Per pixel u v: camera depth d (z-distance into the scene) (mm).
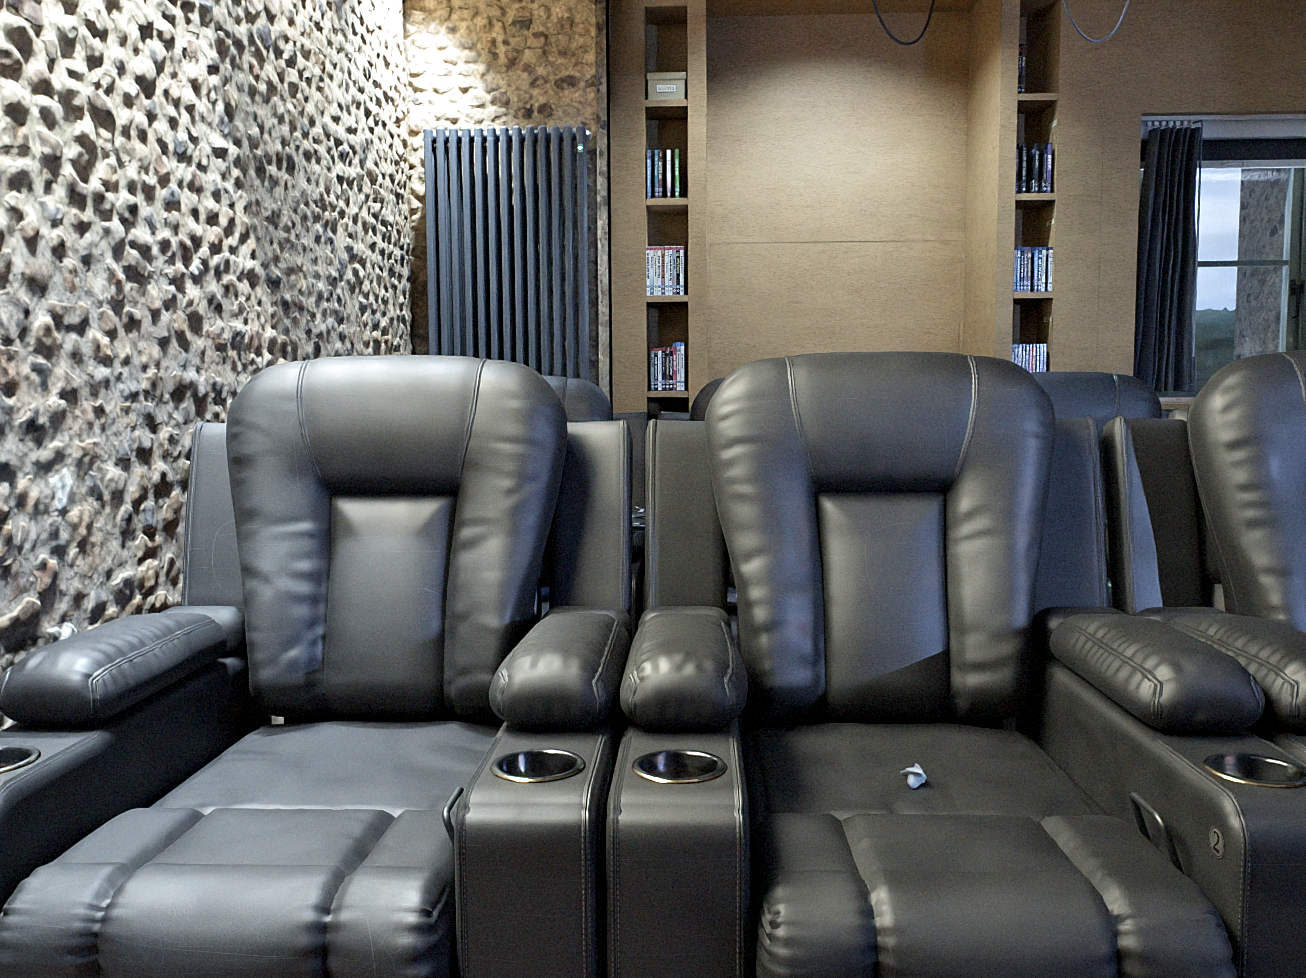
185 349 2240
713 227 4615
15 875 1240
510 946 1185
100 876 1214
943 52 4516
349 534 1839
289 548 1818
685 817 1175
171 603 2162
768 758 1652
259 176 2624
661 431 1960
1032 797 1474
